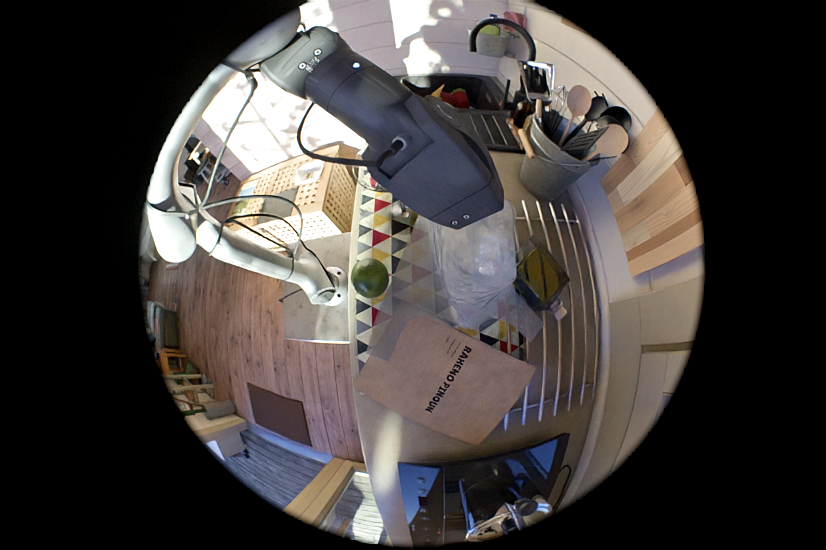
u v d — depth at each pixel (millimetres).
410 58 592
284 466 854
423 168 153
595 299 347
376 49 521
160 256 1757
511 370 321
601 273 350
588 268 373
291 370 1171
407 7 305
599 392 284
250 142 840
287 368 1174
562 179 334
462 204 174
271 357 1198
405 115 124
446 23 393
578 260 375
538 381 329
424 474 234
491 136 506
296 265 351
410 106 120
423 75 657
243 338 1240
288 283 549
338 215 1194
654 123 89
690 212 74
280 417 1037
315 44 77
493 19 217
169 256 89
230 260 196
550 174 342
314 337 501
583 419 278
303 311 523
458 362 351
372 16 333
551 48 243
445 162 143
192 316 1308
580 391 306
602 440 186
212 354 1181
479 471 225
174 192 72
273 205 972
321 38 75
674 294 122
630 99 121
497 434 301
